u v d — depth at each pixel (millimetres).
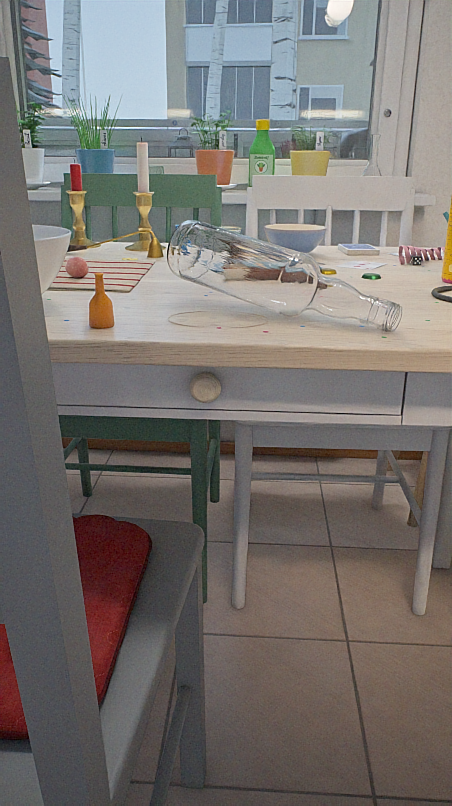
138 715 558
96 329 680
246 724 1095
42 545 331
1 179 259
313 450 2076
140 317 733
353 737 1072
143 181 1242
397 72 1730
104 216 1865
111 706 565
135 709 562
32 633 362
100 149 1705
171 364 644
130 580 689
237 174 1846
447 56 1669
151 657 621
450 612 1372
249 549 1587
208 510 1763
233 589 1367
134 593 690
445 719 1109
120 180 1538
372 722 1102
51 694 383
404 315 755
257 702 1139
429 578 1339
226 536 1642
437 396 710
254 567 1517
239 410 732
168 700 1142
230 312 761
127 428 1271
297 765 1022
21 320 284
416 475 1970
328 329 689
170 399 728
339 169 1825
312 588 1445
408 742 1064
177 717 853
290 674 1202
